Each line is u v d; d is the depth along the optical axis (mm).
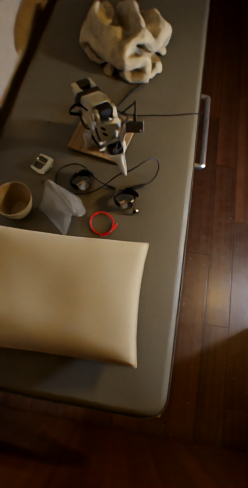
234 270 1436
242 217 1534
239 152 1673
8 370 668
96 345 609
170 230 796
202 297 1388
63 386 661
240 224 1520
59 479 647
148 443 1049
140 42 874
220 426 1207
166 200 826
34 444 829
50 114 917
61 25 1061
